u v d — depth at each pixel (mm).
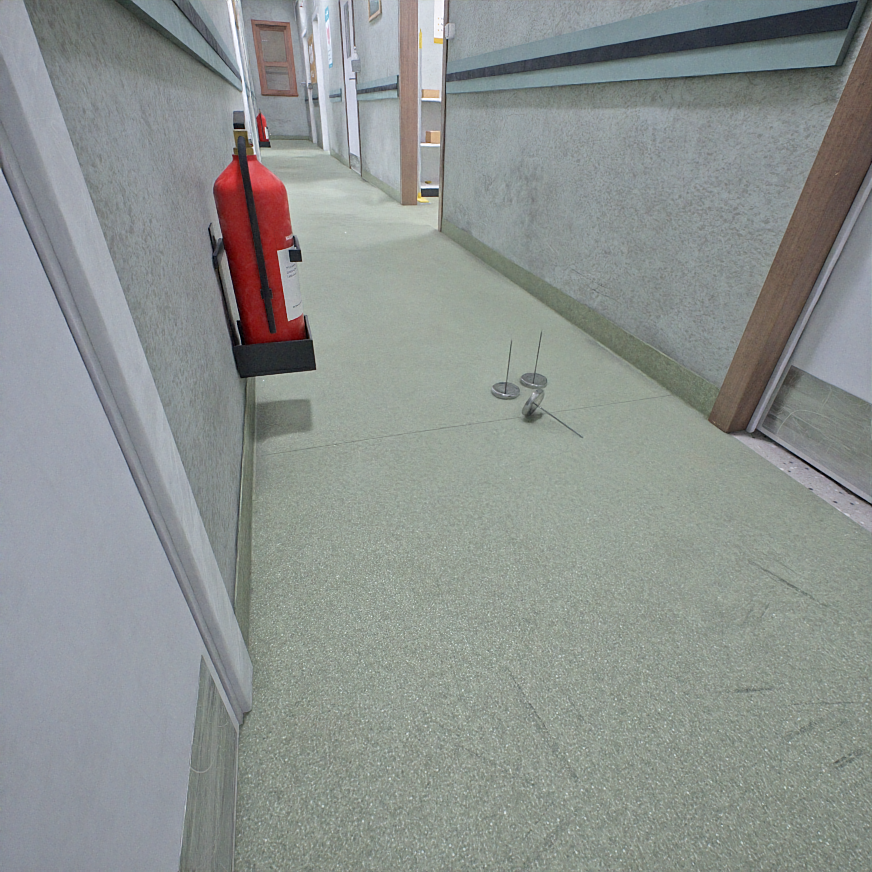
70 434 307
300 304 1144
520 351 1713
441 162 3148
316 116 10328
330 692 694
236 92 3028
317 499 1037
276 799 585
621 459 1187
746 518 1022
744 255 1182
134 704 341
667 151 1364
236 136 943
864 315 1017
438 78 4564
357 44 5215
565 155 1838
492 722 666
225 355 985
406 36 3643
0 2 268
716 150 1214
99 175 417
